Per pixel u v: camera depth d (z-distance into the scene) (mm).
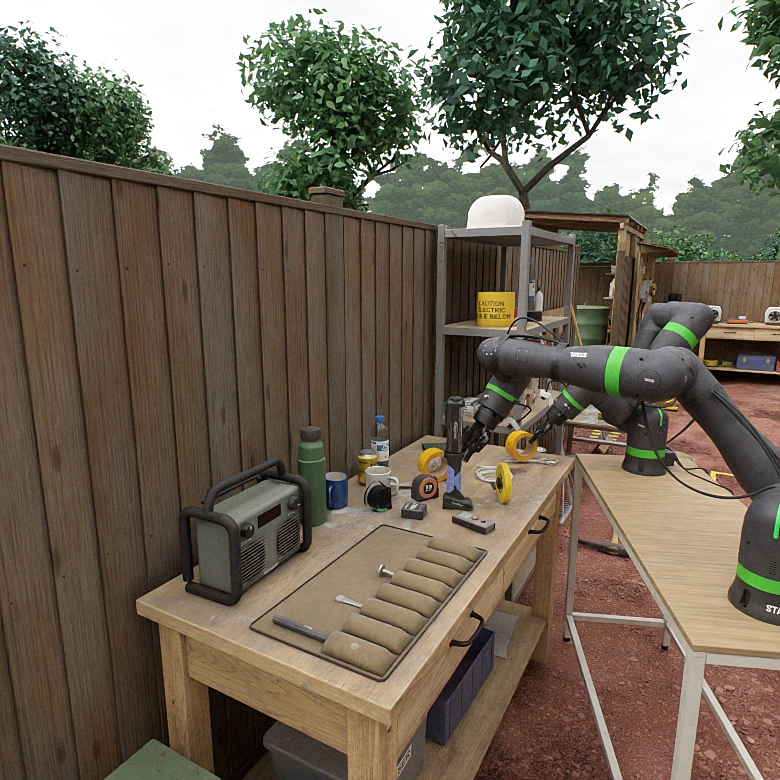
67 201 1051
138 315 1209
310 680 1007
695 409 1408
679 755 1168
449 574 1304
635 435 2063
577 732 1978
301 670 1017
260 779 1555
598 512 3809
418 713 1147
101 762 1239
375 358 2117
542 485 1911
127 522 1238
